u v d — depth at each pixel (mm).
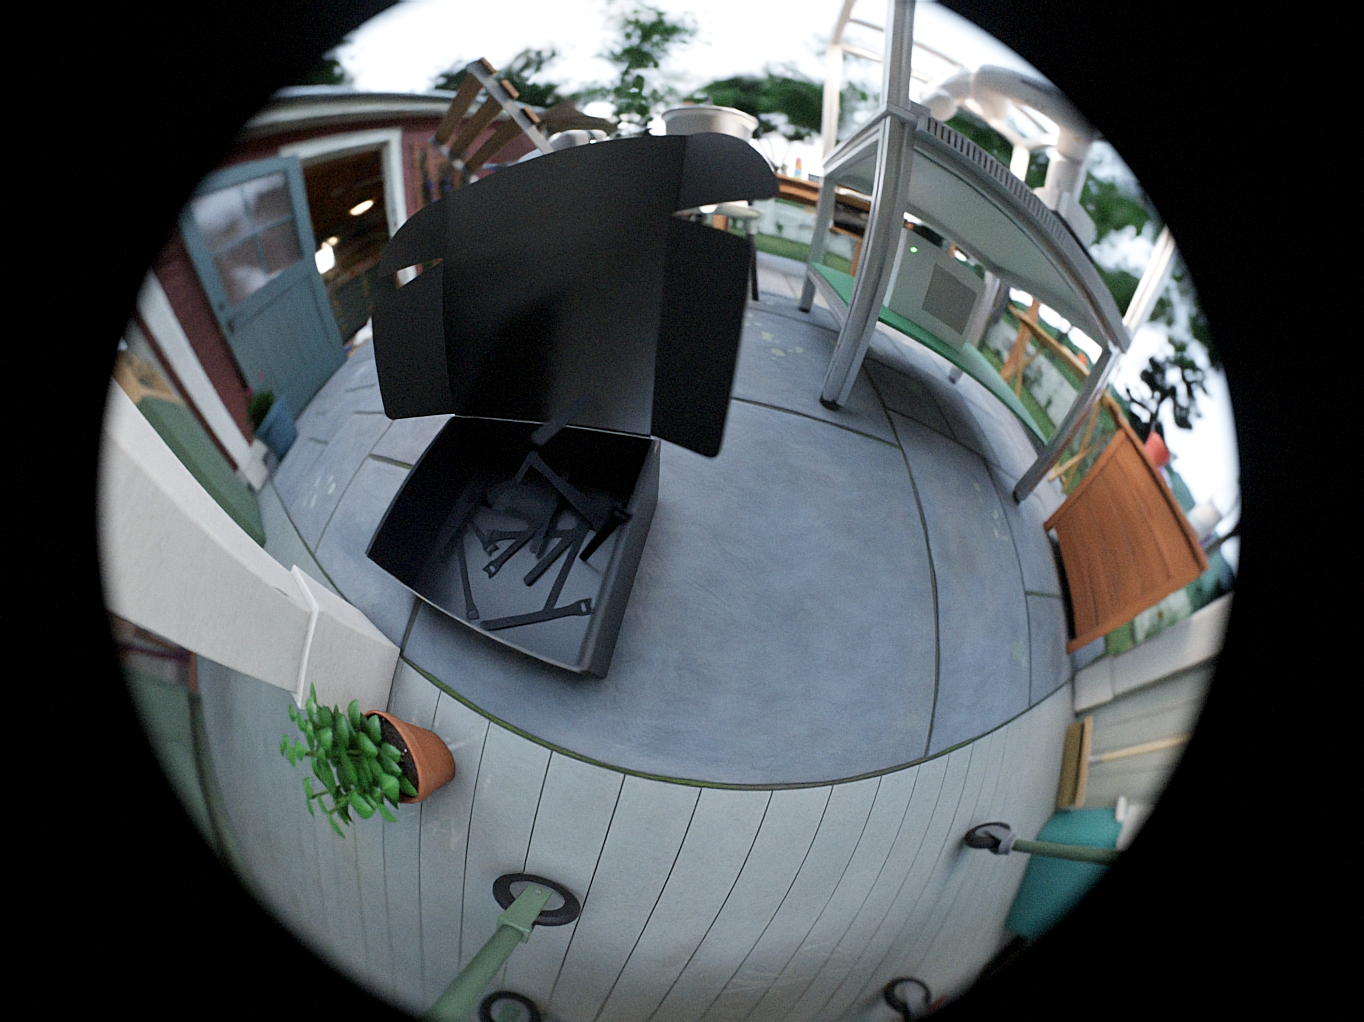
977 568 370
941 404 708
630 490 430
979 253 317
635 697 292
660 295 243
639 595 361
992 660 258
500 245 211
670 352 261
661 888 127
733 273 164
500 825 163
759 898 102
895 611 342
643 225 196
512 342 293
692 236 179
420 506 339
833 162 314
